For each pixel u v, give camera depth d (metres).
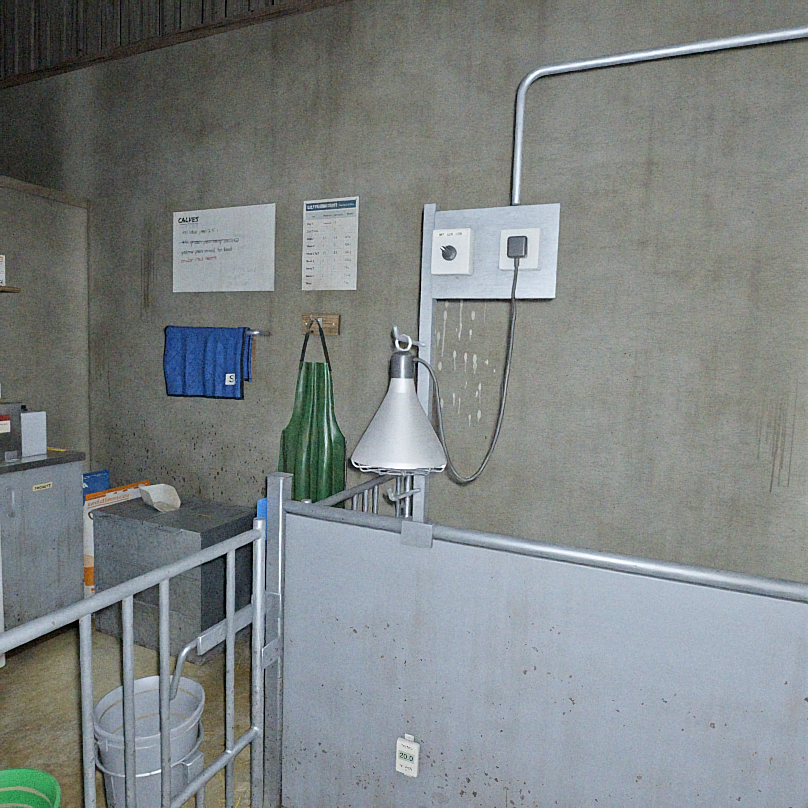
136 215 3.123
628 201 2.119
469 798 1.385
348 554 1.477
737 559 2.051
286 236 2.737
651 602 1.186
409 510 2.412
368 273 2.574
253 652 1.509
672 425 2.110
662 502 2.141
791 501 1.971
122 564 2.675
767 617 1.101
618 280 2.152
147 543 2.598
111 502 2.936
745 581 1.108
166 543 2.549
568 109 2.183
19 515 2.446
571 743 1.274
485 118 2.314
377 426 1.211
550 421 2.290
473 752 1.372
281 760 1.616
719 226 2.005
